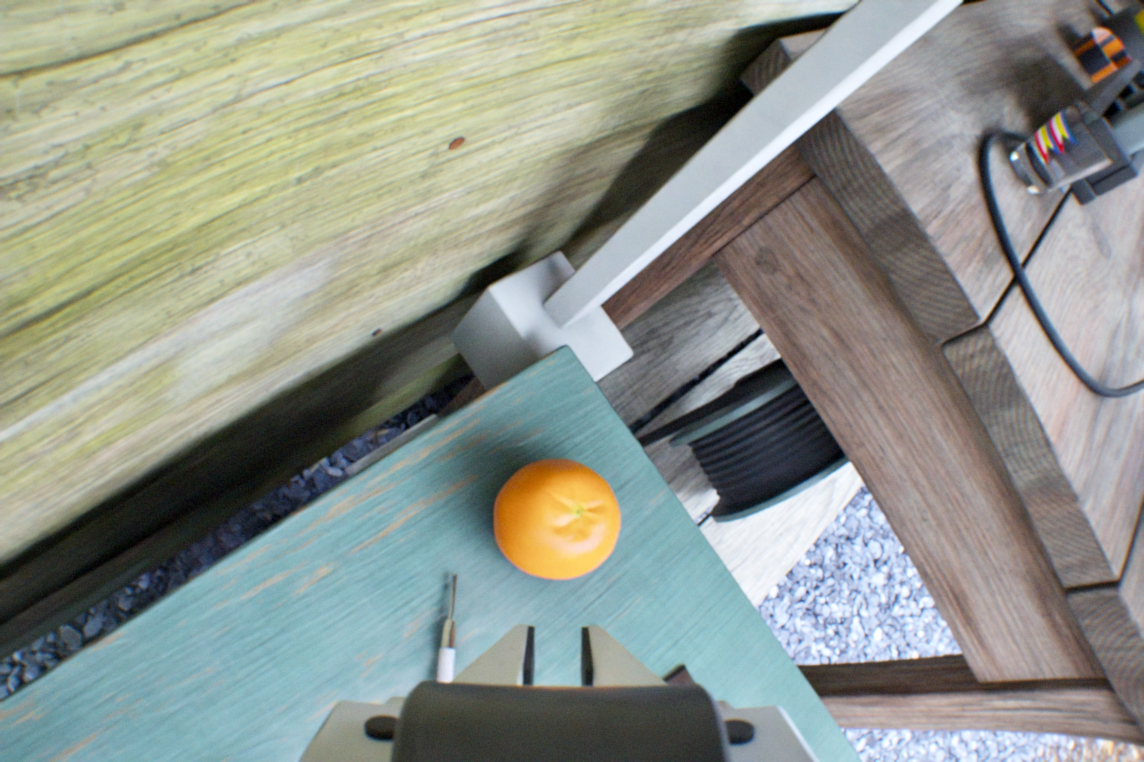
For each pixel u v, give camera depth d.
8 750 0.245
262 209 0.215
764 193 0.393
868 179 0.320
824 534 1.293
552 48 0.244
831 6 0.376
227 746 0.285
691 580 0.425
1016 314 0.329
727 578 0.437
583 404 0.434
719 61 0.358
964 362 0.331
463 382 1.089
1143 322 0.435
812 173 0.365
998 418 0.329
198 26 0.129
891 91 0.347
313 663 0.320
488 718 0.074
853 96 0.323
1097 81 0.603
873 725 0.555
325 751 0.087
